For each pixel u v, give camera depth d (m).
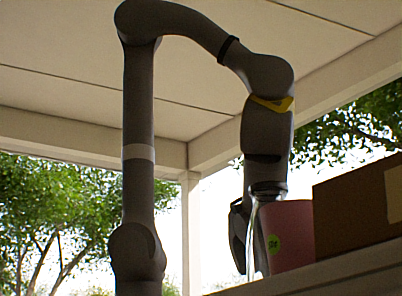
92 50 4.119
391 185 0.664
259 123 1.153
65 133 4.933
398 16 3.822
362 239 0.681
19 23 3.823
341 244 0.701
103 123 5.060
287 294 0.718
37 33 3.926
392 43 3.907
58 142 4.890
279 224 0.855
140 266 1.078
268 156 1.189
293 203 0.853
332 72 4.264
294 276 0.715
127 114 1.193
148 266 1.083
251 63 1.184
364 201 0.687
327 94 4.271
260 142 1.155
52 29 3.893
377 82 4.076
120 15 1.227
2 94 4.604
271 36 4.015
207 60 4.259
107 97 4.684
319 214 0.731
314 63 4.309
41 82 4.466
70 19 3.807
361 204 0.690
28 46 4.053
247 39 4.042
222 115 4.952
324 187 0.732
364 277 0.641
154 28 1.223
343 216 0.705
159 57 4.214
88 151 4.984
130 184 1.156
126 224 1.106
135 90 1.201
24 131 4.786
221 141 5.060
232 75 4.438
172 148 5.327
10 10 3.701
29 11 3.718
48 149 4.918
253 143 1.158
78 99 4.701
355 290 0.647
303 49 4.152
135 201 1.146
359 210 0.690
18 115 4.794
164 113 4.928
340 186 0.715
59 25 3.858
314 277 0.692
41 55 4.154
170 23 1.225
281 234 0.852
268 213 0.867
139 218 1.134
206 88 4.594
